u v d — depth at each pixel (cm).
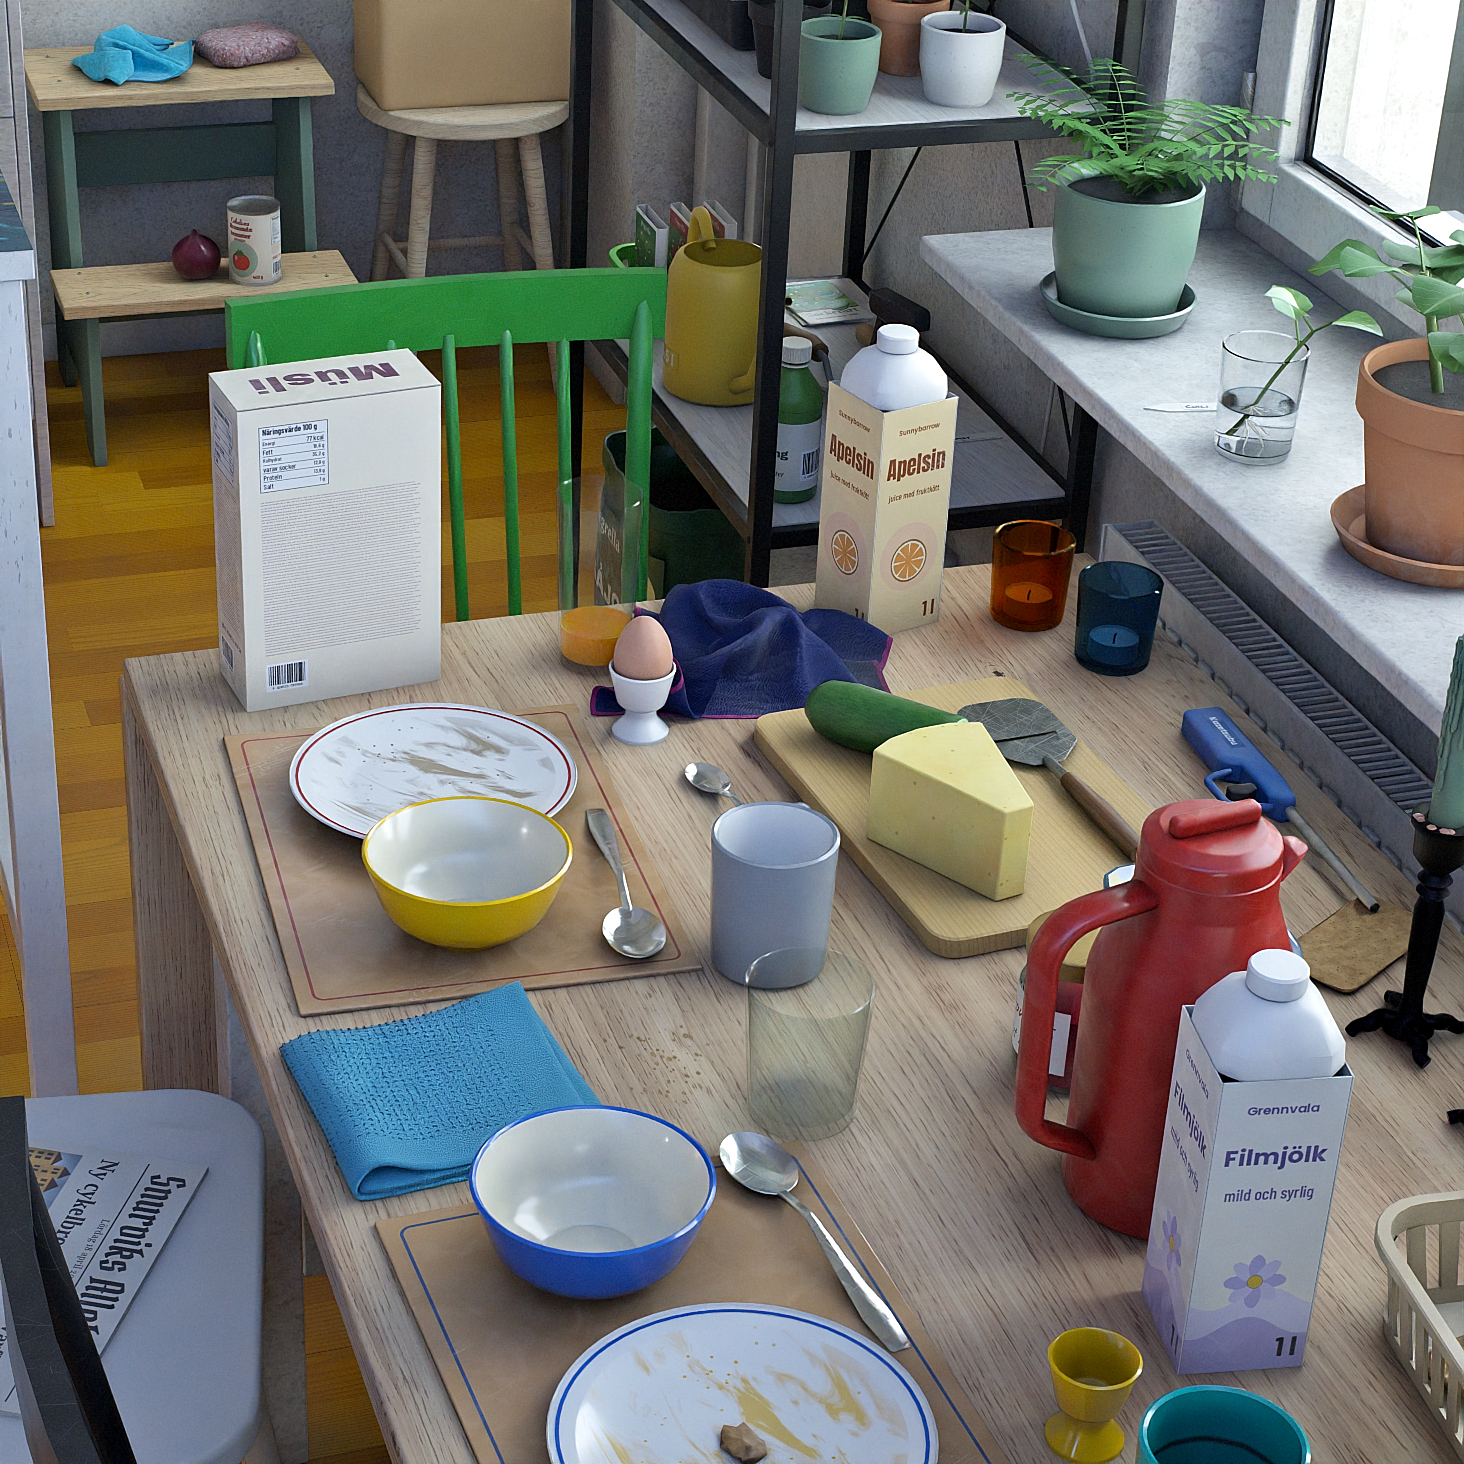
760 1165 177.1
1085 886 203.8
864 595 235.9
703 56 296.6
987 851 200.4
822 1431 156.5
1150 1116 168.9
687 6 310.4
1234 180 286.0
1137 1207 172.0
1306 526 233.1
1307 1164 157.7
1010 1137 181.5
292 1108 180.7
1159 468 244.6
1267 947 166.1
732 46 298.7
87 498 426.2
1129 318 263.4
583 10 331.6
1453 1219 167.3
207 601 400.2
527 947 196.3
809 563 414.5
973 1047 189.5
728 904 191.7
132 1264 211.5
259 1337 206.5
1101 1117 171.3
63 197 433.0
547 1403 158.7
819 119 280.7
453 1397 158.7
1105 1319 167.3
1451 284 214.5
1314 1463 158.0
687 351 320.1
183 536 417.0
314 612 221.0
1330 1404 162.0
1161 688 232.6
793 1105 183.3
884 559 234.5
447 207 479.0
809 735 220.3
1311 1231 160.0
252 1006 189.7
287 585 219.1
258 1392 201.8
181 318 472.3
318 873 203.0
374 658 225.0
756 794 215.7
